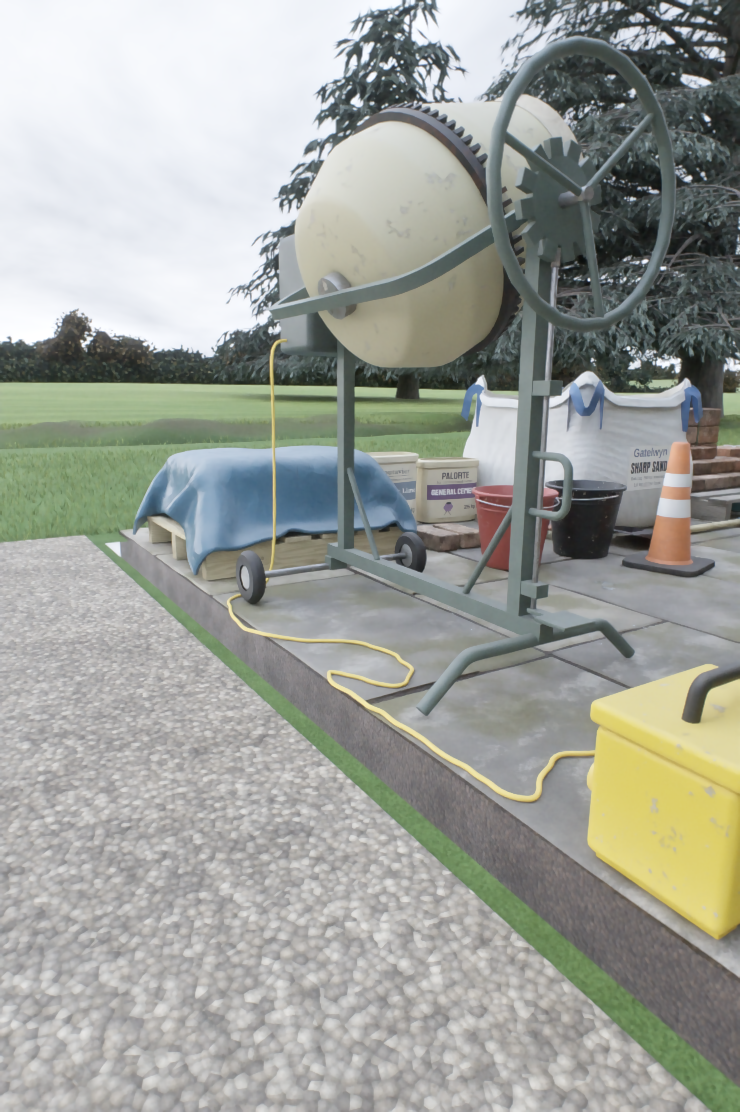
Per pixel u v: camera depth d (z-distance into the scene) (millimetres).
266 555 2440
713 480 3847
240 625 1914
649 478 3219
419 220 1387
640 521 3275
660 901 869
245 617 1965
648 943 852
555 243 1317
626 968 887
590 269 1301
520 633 1509
